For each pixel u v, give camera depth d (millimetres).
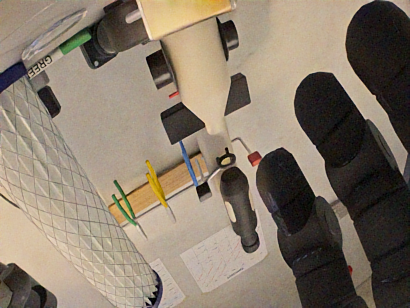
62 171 169
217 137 424
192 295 850
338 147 92
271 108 593
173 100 489
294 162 109
